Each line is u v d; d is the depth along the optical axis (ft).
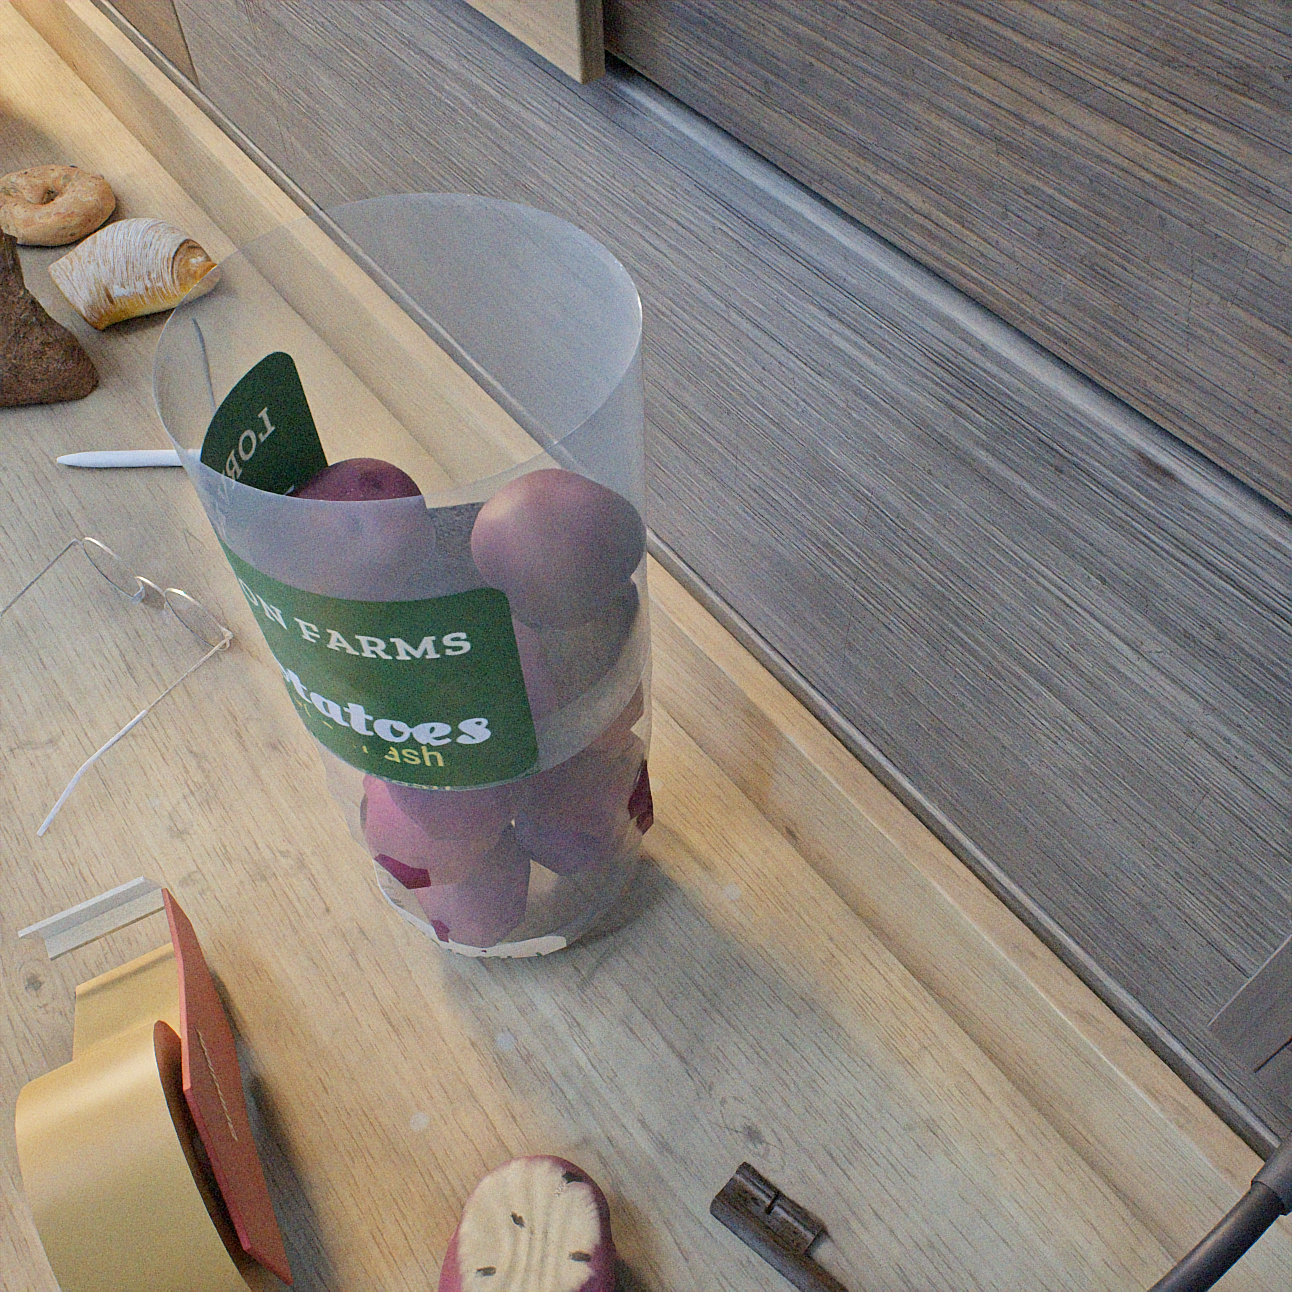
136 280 2.942
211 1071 1.615
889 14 1.168
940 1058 1.932
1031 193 1.136
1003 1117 1.877
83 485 2.711
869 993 1.997
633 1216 1.802
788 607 1.898
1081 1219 1.790
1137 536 1.231
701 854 2.150
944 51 1.137
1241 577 1.149
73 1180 1.343
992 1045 1.892
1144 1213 1.759
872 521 1.597
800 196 1.418
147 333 3.018
